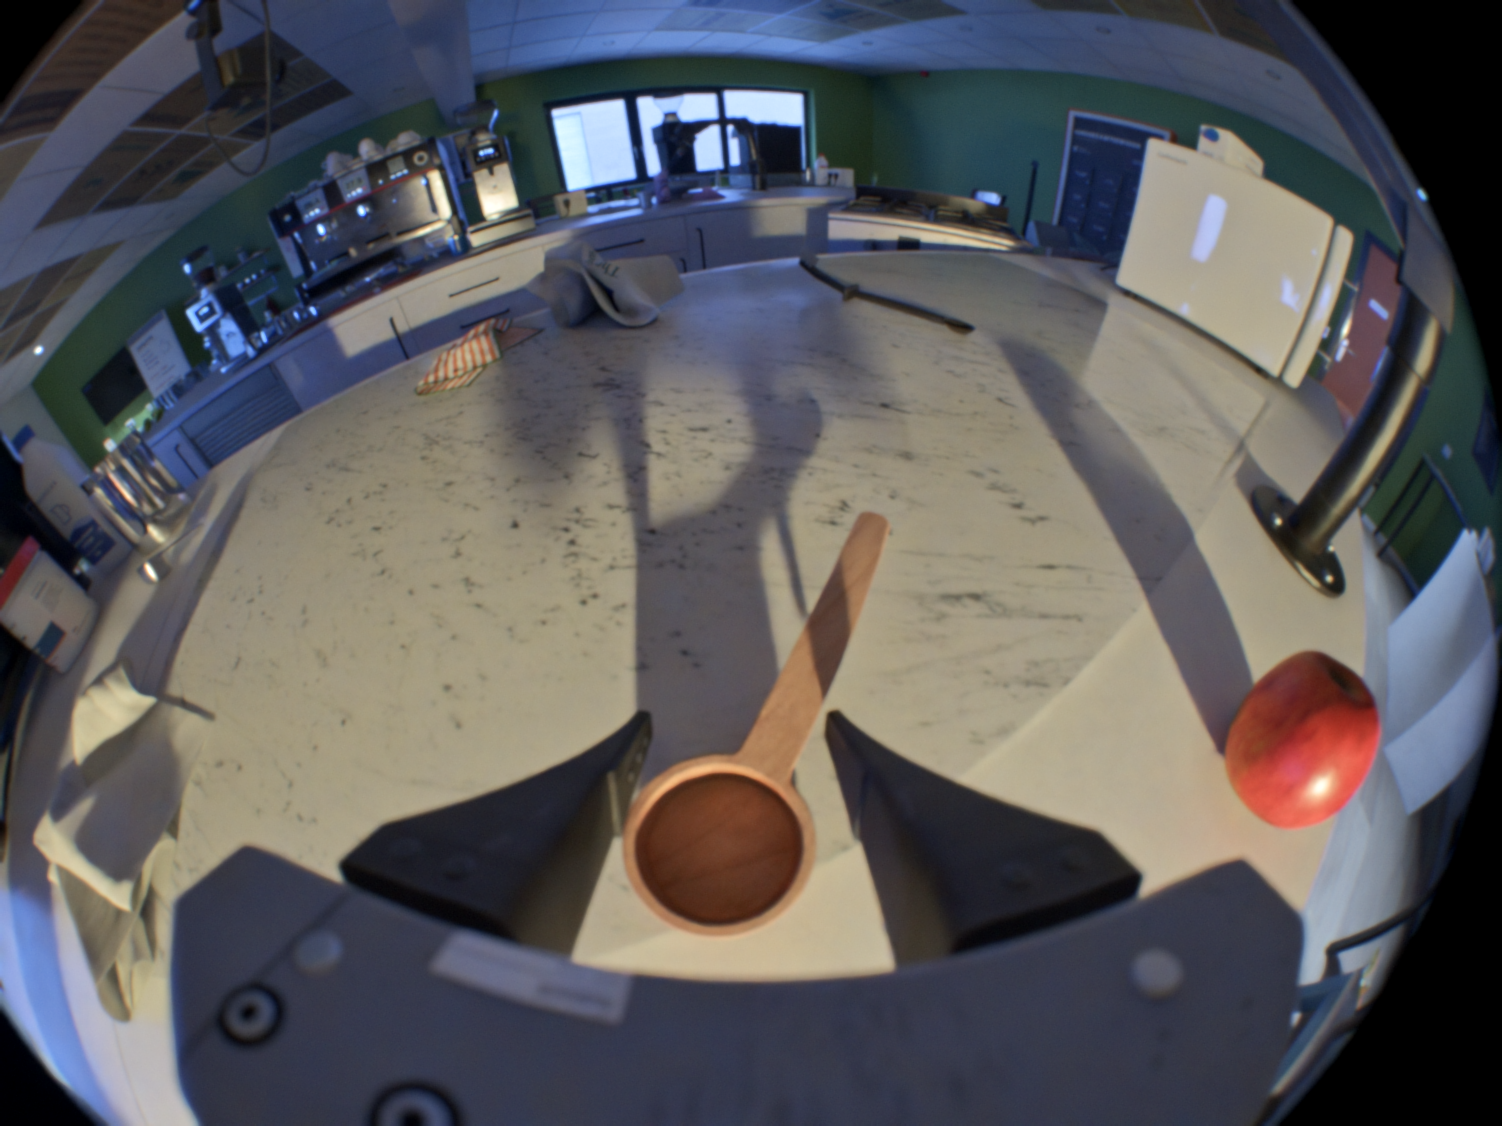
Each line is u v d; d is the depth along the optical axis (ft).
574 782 0.263
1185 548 0.524
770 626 0.551
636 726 0.385
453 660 0.564
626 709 0.498
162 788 0.392
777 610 0.566
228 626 0.660
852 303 1.348
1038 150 8.071
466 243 4.874
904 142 12.550
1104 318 1.358
